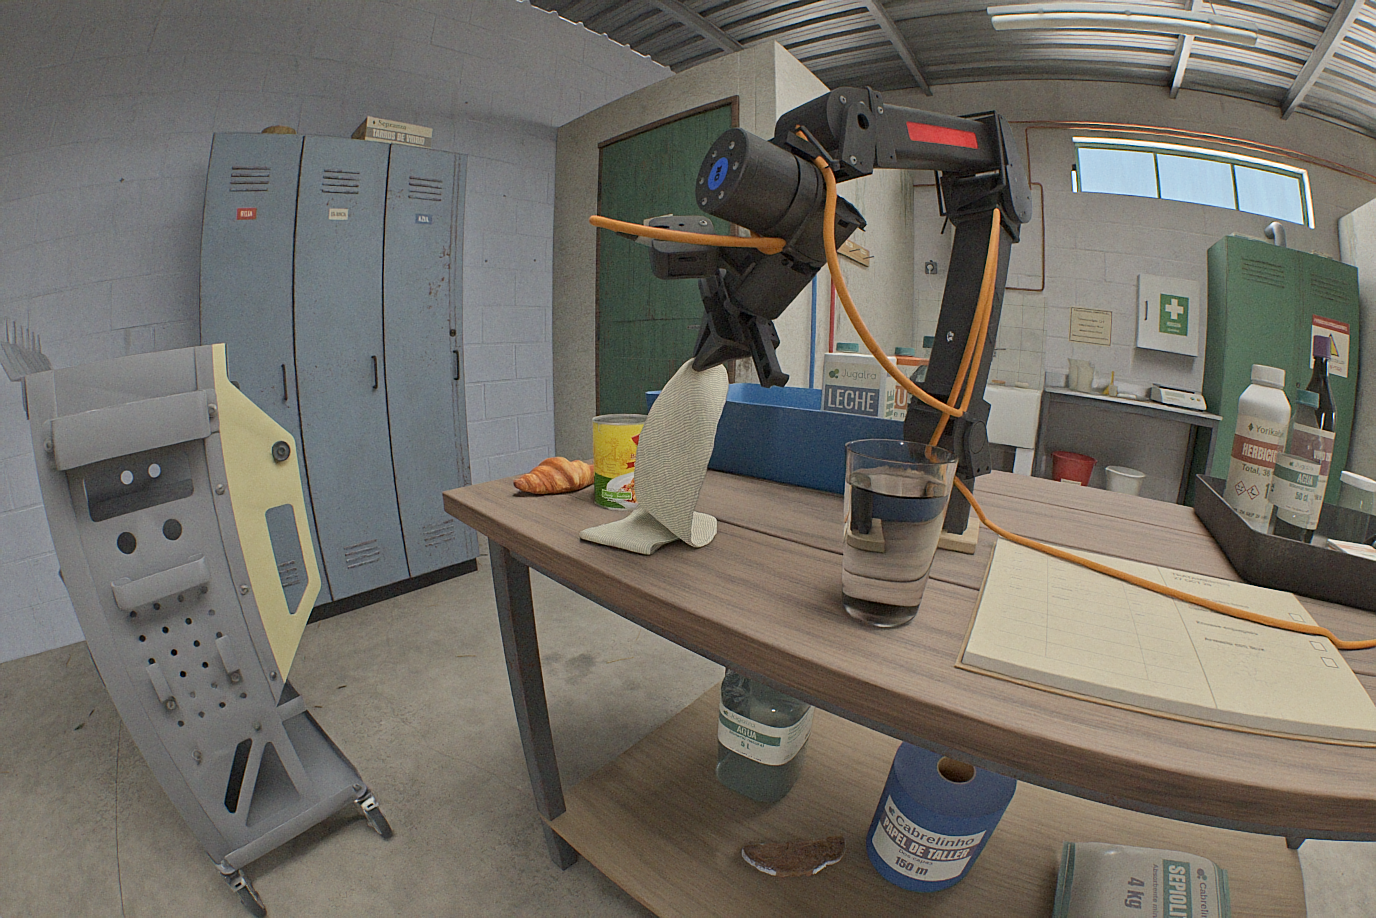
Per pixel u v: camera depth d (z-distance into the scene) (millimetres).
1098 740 194
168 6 710
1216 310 1818
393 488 1739
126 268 1041
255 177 1095
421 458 1816
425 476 1840
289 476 683
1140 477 2198
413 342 1707
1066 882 494
